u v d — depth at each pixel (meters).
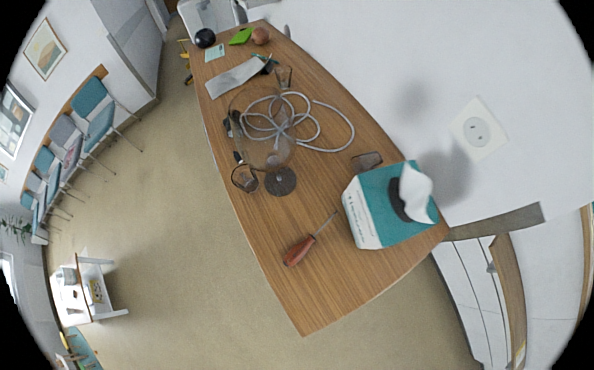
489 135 0.175
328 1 0.316
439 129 0.274
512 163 0.153
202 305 0.930
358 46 0.343
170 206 1.172
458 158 0.258
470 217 0.270
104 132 0.912
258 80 0.500
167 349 0.757
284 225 0.351
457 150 0.254
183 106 1.531
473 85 0.169
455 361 0.652
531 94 0.086
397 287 0.968
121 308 0.827
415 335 0.822
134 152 1.361
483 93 0.160
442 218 0.347
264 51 0.563
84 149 0.841
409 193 0.224
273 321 0.912
